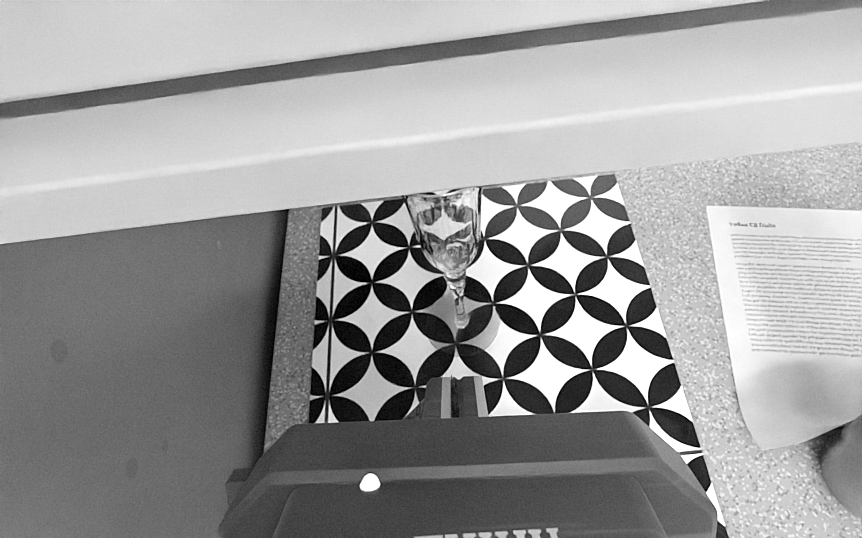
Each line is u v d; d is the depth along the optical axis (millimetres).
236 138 144
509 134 138
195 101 155
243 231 586
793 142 145
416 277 621
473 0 124
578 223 638
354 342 585
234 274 551
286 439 150
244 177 144
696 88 137
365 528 119
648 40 149
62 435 301
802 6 150
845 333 537
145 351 387
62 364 307
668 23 152
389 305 605
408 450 142
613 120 136
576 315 575
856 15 146
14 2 118
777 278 576
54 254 310
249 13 123
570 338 562
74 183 143
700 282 584
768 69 138
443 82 148
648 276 594
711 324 557
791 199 628
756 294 569
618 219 635
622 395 525
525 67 148
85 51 128
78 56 129
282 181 146
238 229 573
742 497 469
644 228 628
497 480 132
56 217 152
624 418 150
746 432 498
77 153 148
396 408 541
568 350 555
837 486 448
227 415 501
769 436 480
